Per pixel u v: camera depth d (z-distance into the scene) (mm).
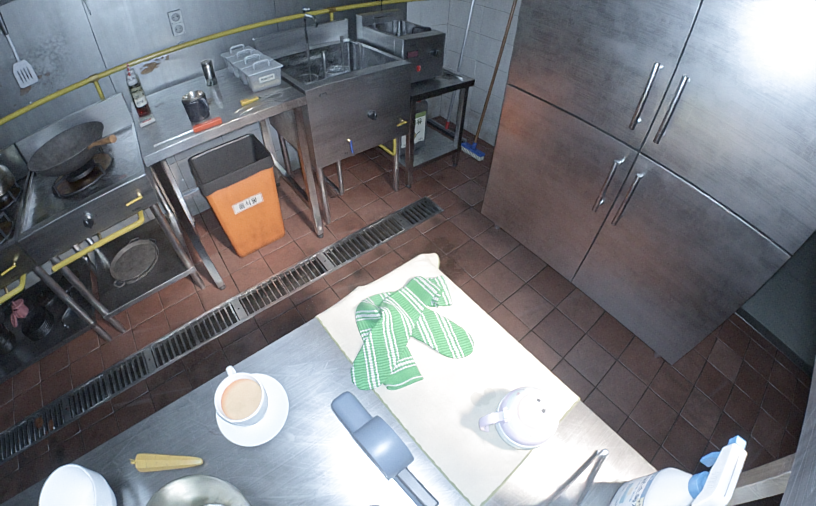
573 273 1660
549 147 1437
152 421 519
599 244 1462
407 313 700
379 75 1601
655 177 1125
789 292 1875
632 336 1651
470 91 2642
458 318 709
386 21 1937
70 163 1012
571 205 1490
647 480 420
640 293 1392
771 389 1412
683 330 1280
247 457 504
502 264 1935
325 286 1782
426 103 2152
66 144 1155
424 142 2368
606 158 1251
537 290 1826
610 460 522
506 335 684
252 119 1281
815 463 79
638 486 430
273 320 1631
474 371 634
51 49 1025
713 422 1325
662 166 1090
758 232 897
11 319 1245
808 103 632
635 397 1431
